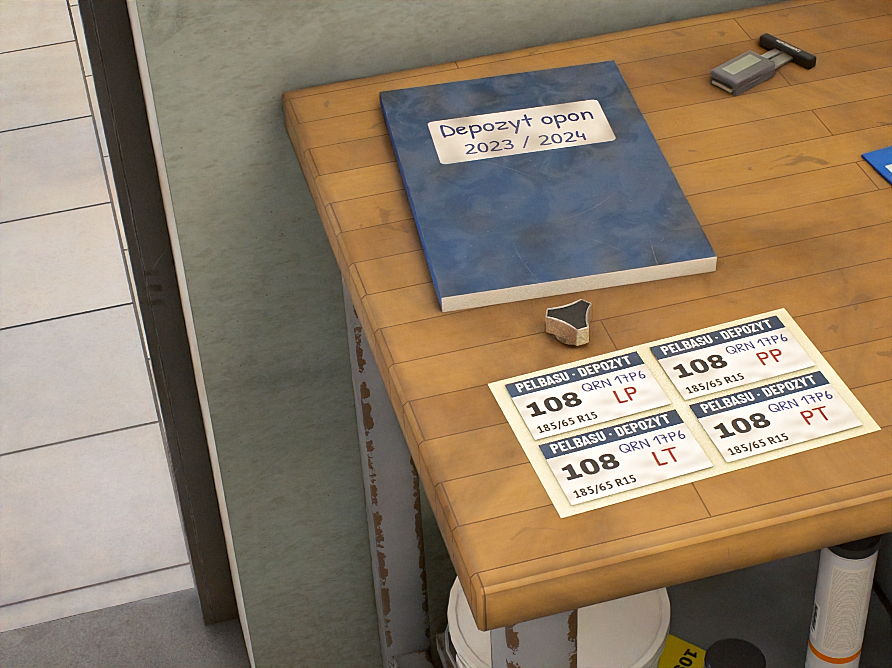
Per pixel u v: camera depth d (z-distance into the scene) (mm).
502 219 1318
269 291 1657
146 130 1717
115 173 1738
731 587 1900
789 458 1120
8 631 2188
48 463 2433
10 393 2555
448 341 1228
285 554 1885
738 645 1534
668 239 1289
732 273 1276
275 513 1842
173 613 2199
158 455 2436
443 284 1258
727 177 1373
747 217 1330
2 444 2468
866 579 1650
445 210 1330
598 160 1375
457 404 1175
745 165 1386
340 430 1794
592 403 1168
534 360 1208
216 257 1616
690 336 1220
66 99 3206
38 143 3091
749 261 1286
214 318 1659
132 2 1499
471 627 1659
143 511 2350
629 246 1284
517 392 1179
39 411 2521
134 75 1676
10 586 2252
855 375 1181
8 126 3140
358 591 1954
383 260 1307
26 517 2351
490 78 1481
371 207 1362
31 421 2504
